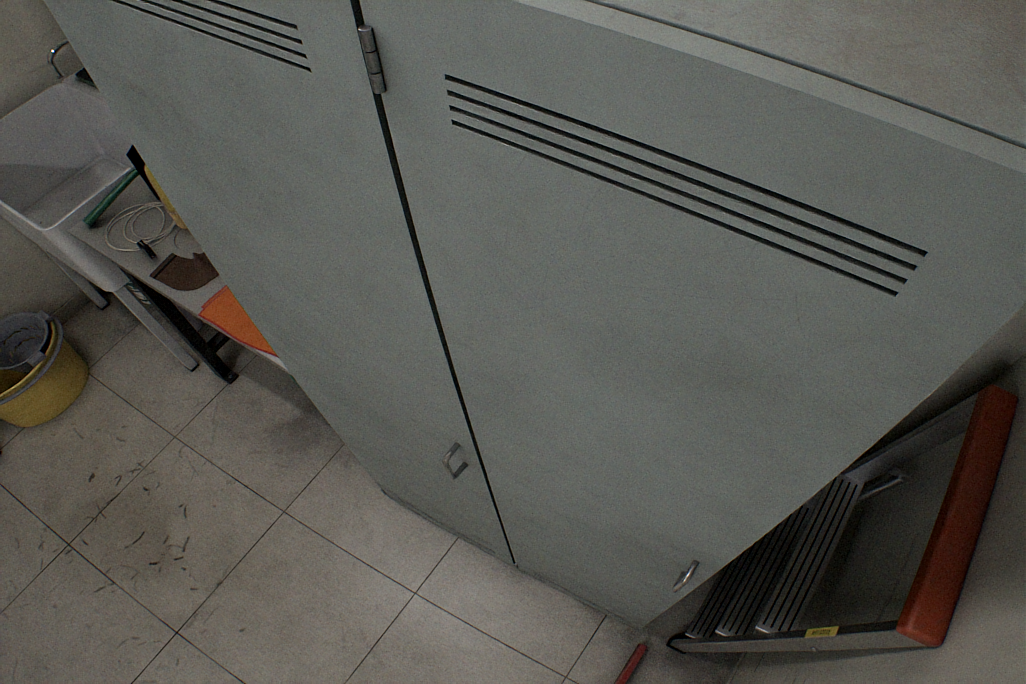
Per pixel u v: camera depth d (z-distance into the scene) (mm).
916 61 288
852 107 269
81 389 2142
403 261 588
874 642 828
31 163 1907
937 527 823
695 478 645
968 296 309
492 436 864
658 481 700
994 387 936
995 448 878
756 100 289
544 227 443
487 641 1717
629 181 370
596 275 455
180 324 1913
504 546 1573
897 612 911
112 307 2366
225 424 2099
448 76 381
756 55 289
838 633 885
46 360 1956
